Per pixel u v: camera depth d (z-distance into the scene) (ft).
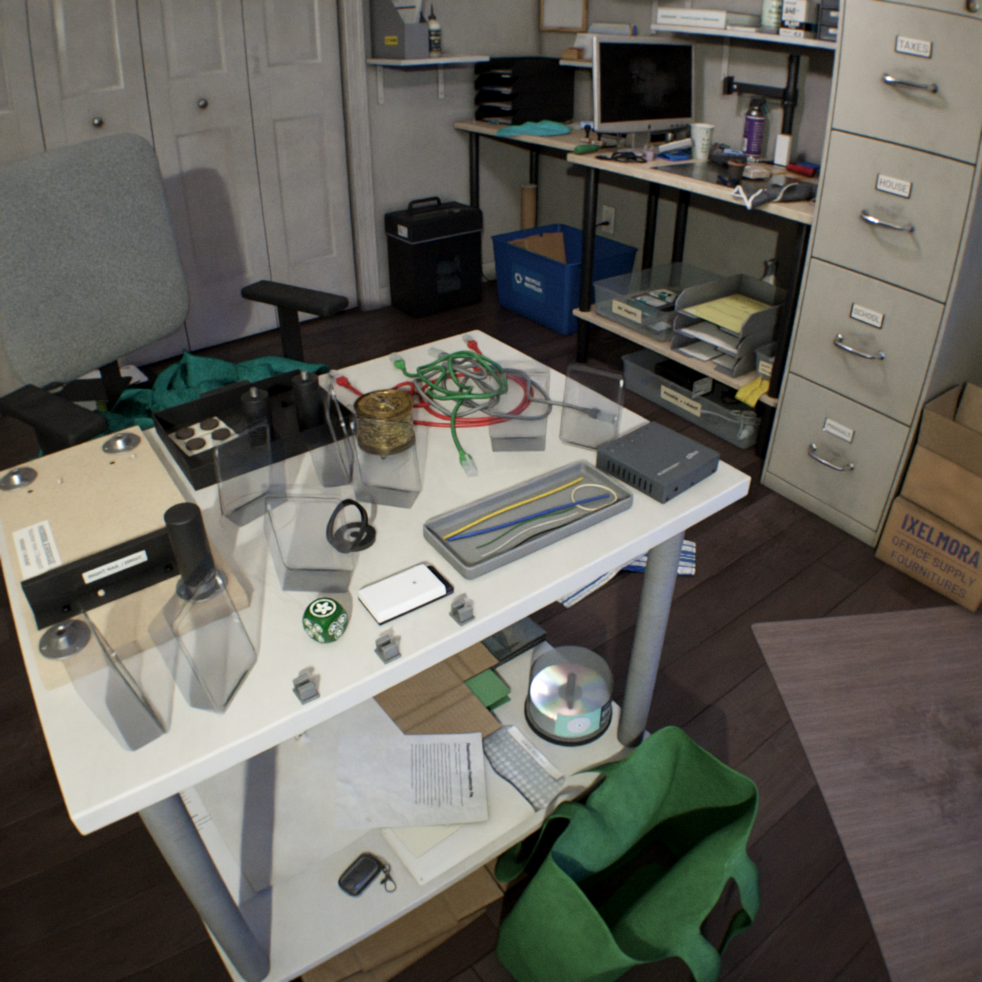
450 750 3.518
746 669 4.929
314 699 1.886
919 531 5.460
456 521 2.496
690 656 5.047
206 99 7.955
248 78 8.127
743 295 7.874
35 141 7.037
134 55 7.234
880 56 4.482
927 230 4.721
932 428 5.118
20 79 6.619
